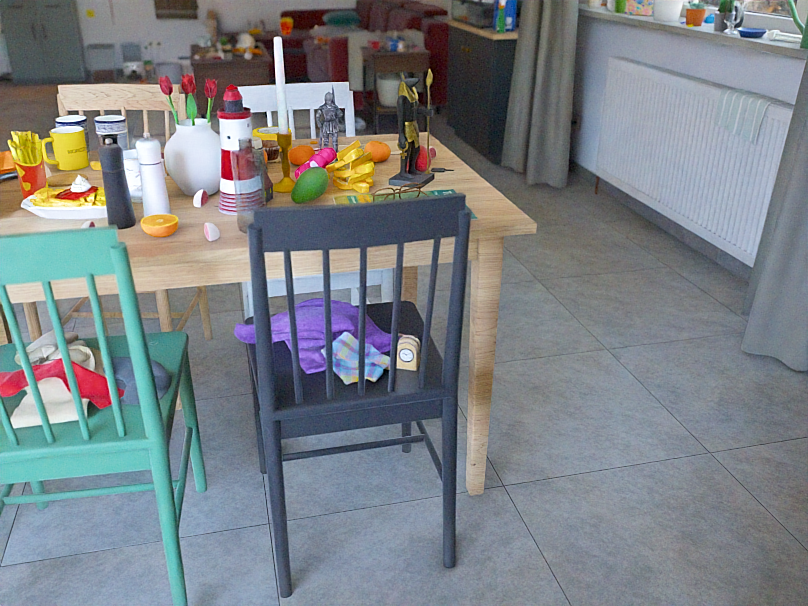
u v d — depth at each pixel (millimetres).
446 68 5946
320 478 2023
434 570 1730
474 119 4889
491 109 4602
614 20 3693
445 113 6177
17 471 1405
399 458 2101
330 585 1690
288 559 1629
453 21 5083
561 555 1772
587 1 4259
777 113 2756
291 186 1803
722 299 3020
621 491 1976
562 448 2142
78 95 2364
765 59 2946
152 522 1871
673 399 2368
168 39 7816
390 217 1323
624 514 1898
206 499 1948
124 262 1219
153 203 1594
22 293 1472
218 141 1736
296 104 2389
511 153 4613
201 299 2625
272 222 1290
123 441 1407
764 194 2867
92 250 1203
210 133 1731
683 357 2605
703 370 2527
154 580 1703
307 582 1698
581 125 4478
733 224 3066
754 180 2920
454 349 1518
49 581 1700
